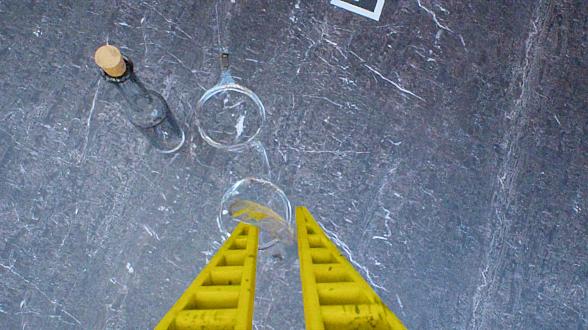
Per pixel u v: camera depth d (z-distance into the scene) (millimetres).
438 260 556
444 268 555
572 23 646
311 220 166
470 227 569
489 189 582
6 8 554
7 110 531
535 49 630
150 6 576
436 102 597
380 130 580
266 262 531
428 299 545
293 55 586
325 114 576
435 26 619
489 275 560
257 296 523
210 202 537
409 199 567
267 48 584
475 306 550
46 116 534
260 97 570
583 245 582
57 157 527
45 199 516
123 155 536
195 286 119
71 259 507
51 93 540
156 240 522
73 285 502
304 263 132
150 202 529
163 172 538
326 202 554
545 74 624
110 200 524
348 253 545
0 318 487
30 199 514
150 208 528
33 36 551
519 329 551
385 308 109
